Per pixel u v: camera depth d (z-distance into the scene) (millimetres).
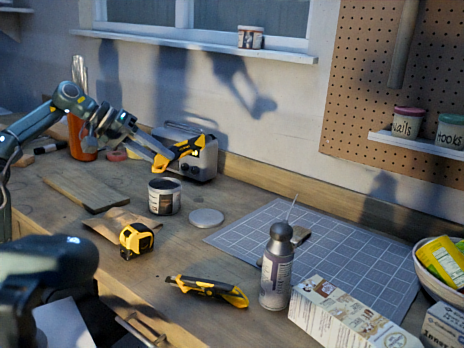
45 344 809
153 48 1540
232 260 919
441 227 992
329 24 1074
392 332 632
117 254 913
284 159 1273
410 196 1046
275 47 1264
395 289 848
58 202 1142
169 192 1082
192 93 1464
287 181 1258
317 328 694
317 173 1208
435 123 944
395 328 641
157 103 1603
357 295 821
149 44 1549
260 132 1309
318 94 1144
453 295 739
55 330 904
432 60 916
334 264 924
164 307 756
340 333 654
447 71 902
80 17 1810
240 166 1369
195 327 712
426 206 1026
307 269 898
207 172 1308
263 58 1233
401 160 1016
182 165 1317
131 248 880
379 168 1058
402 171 1021
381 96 1009
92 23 1852
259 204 1213
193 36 1473
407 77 959
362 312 673
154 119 1639
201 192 1270
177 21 1508
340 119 1095
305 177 1213
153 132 1385
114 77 1745
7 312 333
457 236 973
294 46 1221
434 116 942
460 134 851
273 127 1271
